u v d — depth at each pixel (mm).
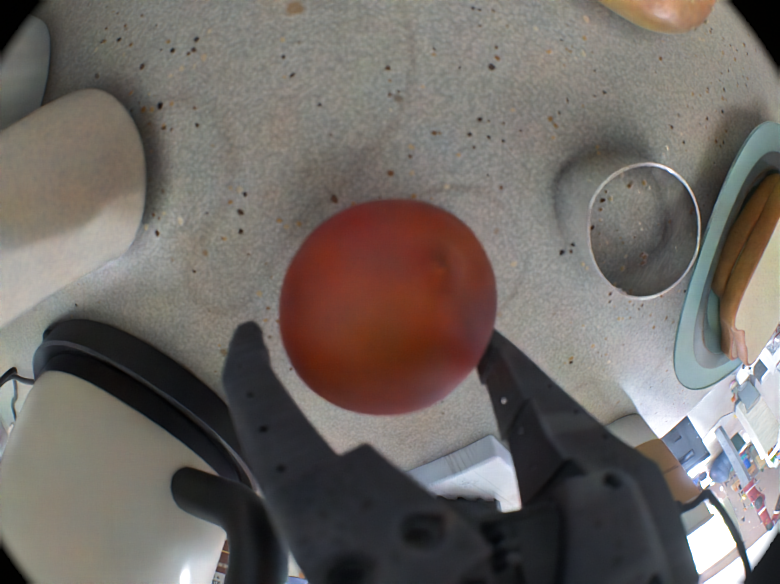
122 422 114
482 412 175
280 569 84
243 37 81
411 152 106
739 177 87
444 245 62
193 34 77
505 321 143
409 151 106
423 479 190
